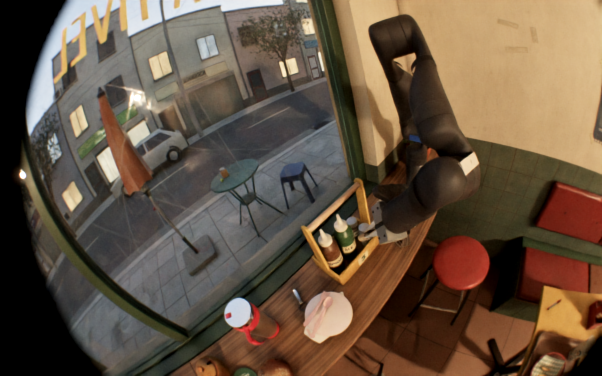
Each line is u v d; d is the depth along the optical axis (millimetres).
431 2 632
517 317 603
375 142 813
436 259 770
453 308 963
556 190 550
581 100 313
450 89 837
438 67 817
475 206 1058
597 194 315
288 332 418
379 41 324
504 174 823
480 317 810
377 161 862
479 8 500
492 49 576
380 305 451
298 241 713
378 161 869
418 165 733
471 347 654
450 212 1233
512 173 782
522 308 558
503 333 610
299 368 317
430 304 1057
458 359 623
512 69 554
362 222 666
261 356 347
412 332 921
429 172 242
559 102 428
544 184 638
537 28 347
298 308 486
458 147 260
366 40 626
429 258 1385
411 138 681
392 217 350
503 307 676
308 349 368
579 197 423
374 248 623
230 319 321
